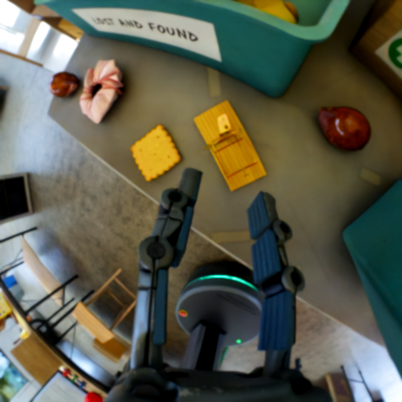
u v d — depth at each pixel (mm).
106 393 688
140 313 54
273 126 182
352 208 179
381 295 73
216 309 793
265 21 64
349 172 172
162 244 68
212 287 769
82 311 836
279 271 79
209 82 185
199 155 209
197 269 1003
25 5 332
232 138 189
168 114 205
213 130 192
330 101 158
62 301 1332
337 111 136
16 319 823
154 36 145
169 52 178
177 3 79
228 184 202
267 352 59
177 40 138
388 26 64
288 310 64
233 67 149
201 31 107
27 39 738
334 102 157
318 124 169
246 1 114
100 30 160
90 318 832
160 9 91
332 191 182
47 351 726
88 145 241
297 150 182
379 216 134
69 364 713
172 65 188
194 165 213
